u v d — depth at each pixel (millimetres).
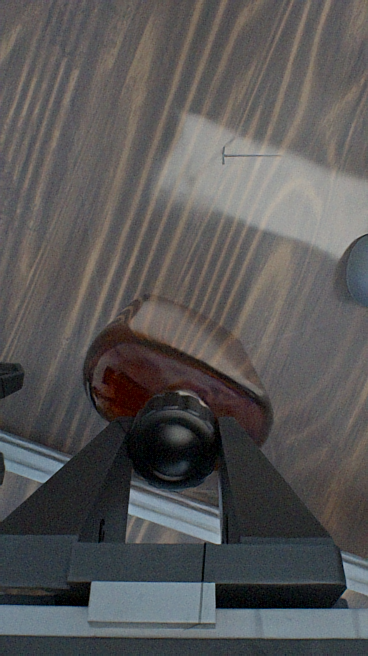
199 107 357
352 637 88
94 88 355
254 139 360
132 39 350
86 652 87
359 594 413
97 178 365
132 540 407
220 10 347
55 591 98
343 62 351
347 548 407
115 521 150
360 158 361
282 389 387
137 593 89
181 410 170
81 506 115
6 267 375
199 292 376
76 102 357
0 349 384
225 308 378
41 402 391
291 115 357
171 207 367
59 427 393
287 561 93
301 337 381
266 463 144
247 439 167
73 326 381
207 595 89
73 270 375
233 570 92
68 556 98
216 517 384
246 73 353
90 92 356
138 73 353
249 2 346
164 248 372
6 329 382
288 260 372
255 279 375
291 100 355
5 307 380
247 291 376
